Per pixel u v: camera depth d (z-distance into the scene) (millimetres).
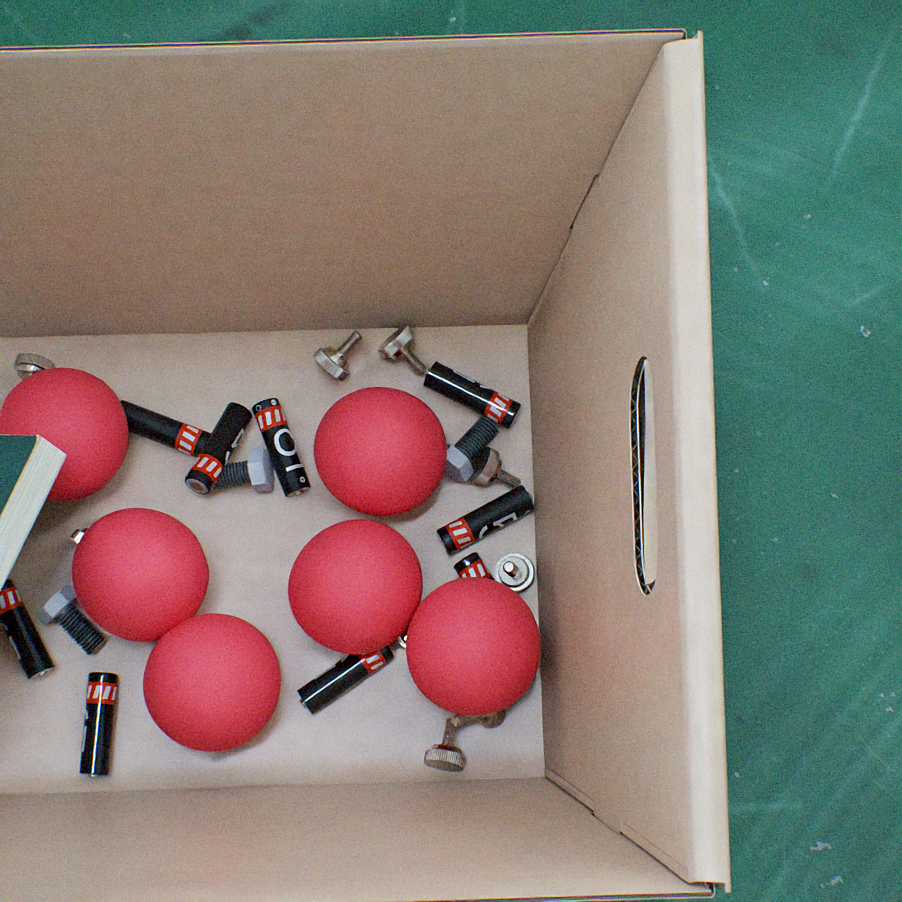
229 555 1015
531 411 1025
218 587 1012
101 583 951
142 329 1031
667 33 817
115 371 1033
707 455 783
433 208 932
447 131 874
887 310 1049
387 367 1035
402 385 1033
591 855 813
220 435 1005
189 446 1012
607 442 893
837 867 993
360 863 810
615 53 826
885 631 1016
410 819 897
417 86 842
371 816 907
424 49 818
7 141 869
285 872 798
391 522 1019
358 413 969
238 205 923
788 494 1029
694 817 756
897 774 1002
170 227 939
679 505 781
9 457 937
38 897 769
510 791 958
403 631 975
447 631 941
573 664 937
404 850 833
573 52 824
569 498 949
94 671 1003
